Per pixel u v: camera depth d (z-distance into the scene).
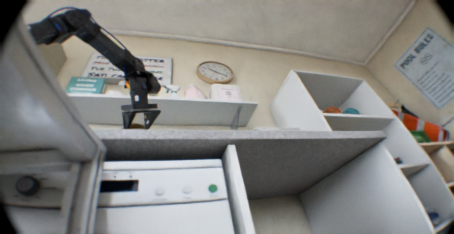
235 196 0.480
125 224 0.395
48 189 0.392
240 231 0.442
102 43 0.607
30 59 0.206
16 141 0.326
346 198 0.829
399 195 0.617
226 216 0.455
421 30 1.903
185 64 1.729
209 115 1.250
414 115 2.004
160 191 0.449
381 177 0.686
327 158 0.748
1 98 0.244
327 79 1.415
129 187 0.441
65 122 0.277
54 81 0.252
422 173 1.071
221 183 0.499
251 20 1.958
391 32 2.223
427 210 0.943
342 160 0.794
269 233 0.970
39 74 0.224
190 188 0.469
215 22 1.922
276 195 1.073
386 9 2.006
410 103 2.081
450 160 1.183
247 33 2.071
